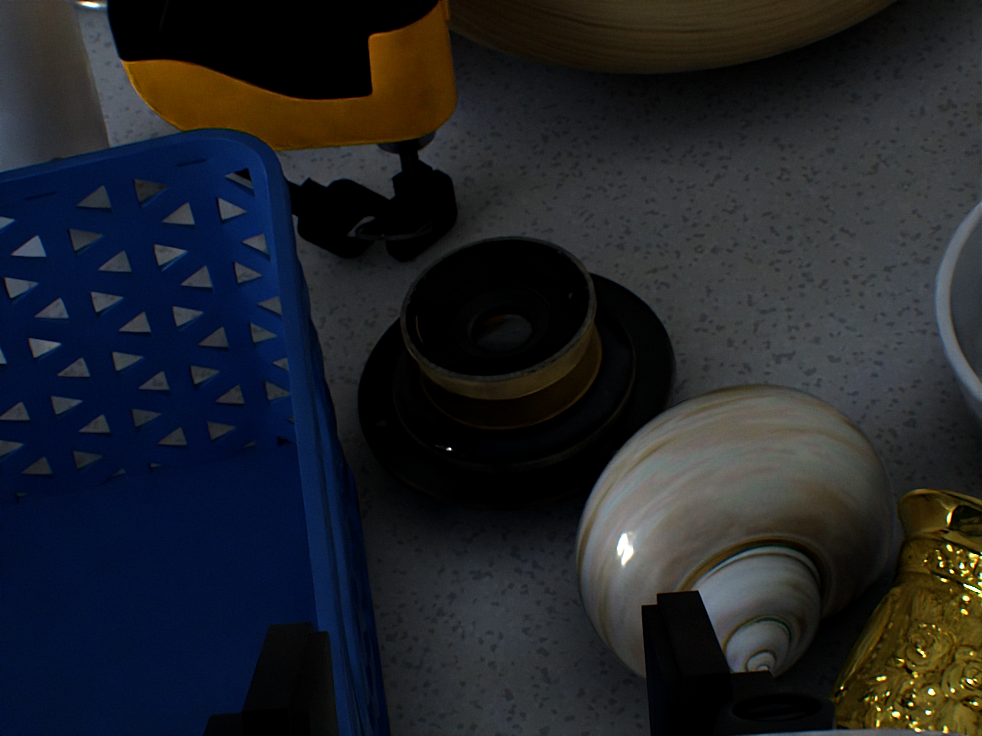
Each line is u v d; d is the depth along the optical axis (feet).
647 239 2.220
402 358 2.077
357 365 2.176
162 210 1.896
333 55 2.036
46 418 2.038
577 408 1.999
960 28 2.339
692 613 0.928
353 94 2.064
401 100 2.071
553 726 1.886
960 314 1.918
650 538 1.770
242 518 2.052
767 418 1.800
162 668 1.961
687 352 2.120
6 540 2.080
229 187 1.881
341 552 1.763
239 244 1.926
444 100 2.099
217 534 2.045
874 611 1.753
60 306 2.291
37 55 2.135
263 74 2.050
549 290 2.020
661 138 2.307
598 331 2.051
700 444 1.781
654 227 2.229
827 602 1.865
